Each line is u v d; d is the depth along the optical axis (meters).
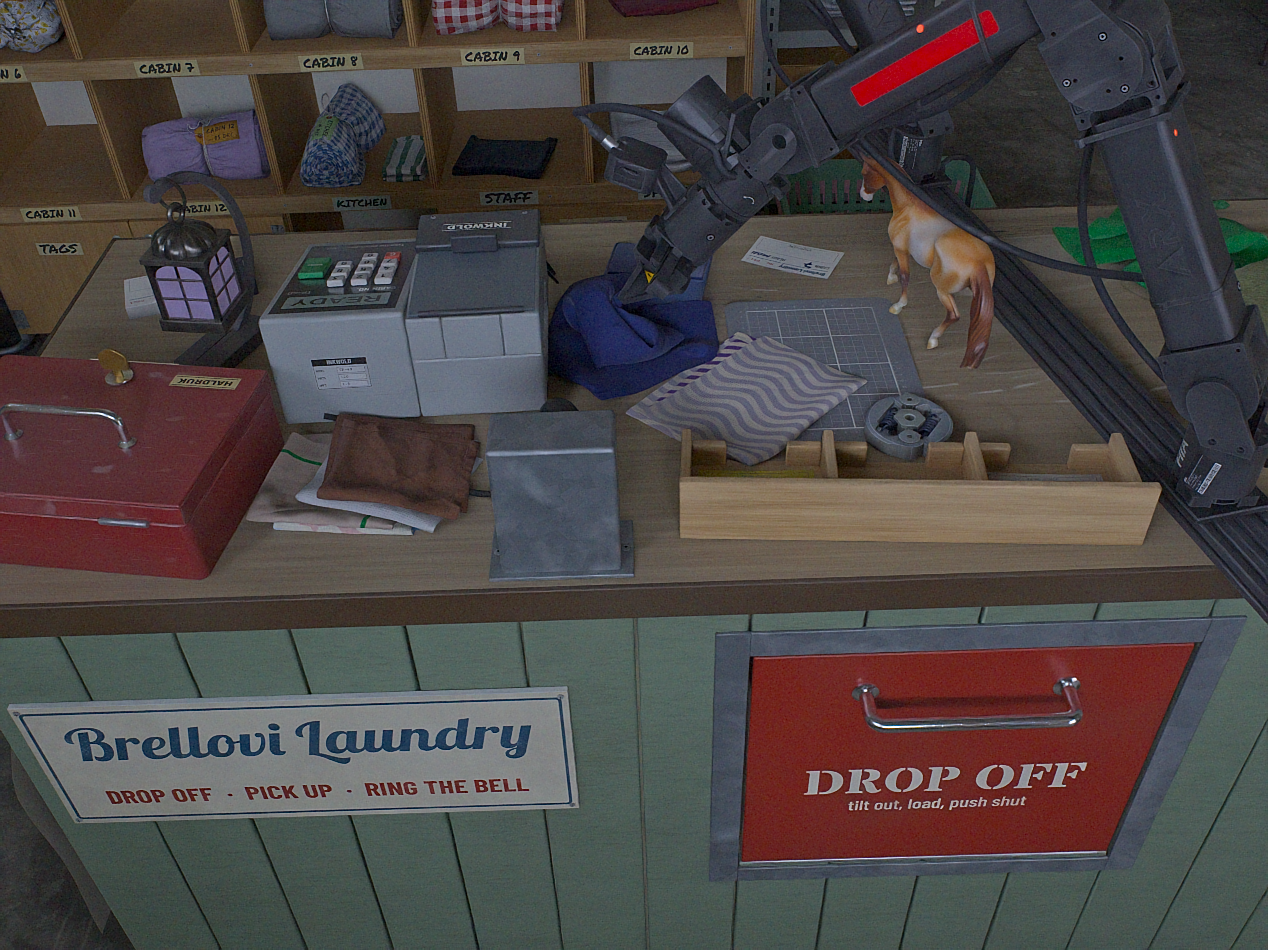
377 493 0.967
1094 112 0.809
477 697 1.032
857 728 1.076
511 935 1.317
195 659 1.003
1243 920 1.319
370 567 0.942
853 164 2.906
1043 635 0.994
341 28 2.365
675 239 1.043
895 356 1.139
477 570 0.935
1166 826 1.193
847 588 0.918
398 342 1.030
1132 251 1.232
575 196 2.551
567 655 1.007
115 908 1.266
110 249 1.359
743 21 2.379
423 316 1.014
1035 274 1.253
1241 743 1.103
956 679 1.033
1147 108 0.785
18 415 0.975
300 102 2.699
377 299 1.042
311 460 1.031
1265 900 1.291
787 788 1.136
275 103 2.506
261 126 2.452
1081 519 0.917
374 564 0.944
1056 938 1.338
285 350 1.029
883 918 1.304
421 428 1.062
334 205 2.556
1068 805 1.162
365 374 1.050
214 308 1.103
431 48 2.338
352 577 0.934
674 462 1.031
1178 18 4.351
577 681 1.030
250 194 2.557
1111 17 0.750
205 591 0.927
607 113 2.829
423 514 0.972
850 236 1.329
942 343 1.159
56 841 1.235
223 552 0.960
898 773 1.122
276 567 0.945
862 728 1.076
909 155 1.346
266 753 1.080
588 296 1.120
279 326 1.013
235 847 1.192
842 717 1.065
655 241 1.091
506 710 1.044
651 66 2.806
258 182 2.600
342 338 1.024
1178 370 0.872
